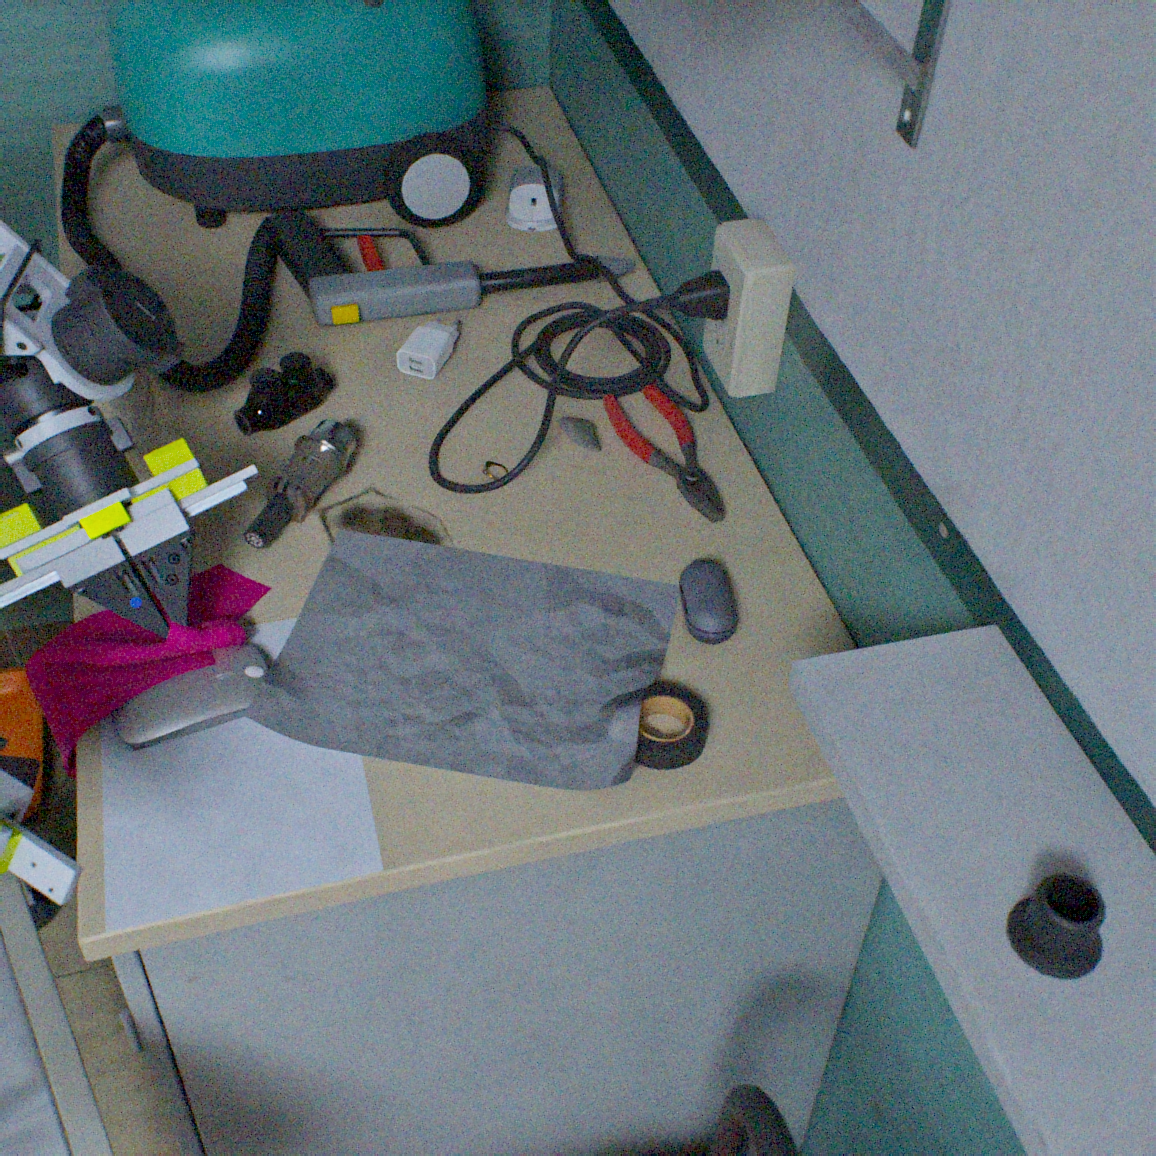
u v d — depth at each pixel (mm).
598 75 1490
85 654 1003
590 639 1047
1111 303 692
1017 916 699
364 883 899
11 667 2110
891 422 940
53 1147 792
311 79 1332
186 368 1234
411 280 1325
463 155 1403
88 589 954
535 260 1419
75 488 942
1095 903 675
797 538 1141
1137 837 740
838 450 1032
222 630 999
